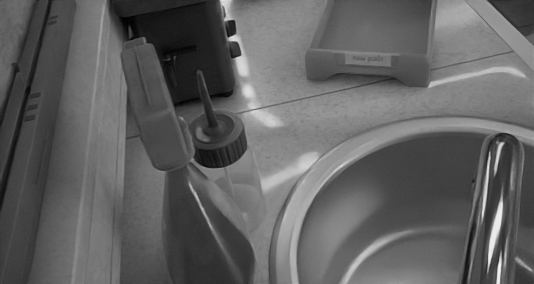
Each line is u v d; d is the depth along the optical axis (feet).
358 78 2.330
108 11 1.875
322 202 1.935
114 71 1.761
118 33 1.967
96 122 1.403
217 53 2.166
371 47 2.448
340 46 2.487
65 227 1.109
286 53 2.547
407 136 2.031
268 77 2.426
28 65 1.437
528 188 2.020
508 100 2.098
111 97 1.639
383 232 2.286
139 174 2.078
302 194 1.877
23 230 1.048
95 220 1.222
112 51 1.799
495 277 0.700
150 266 1.753
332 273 2.134
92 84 1.483
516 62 2.263
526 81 2.166
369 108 2.176
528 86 2.142
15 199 1.065
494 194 0.817
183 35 2.080
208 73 2.225
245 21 2.817
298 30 2.682
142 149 2.183
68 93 1.467
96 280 1.139
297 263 1.684
